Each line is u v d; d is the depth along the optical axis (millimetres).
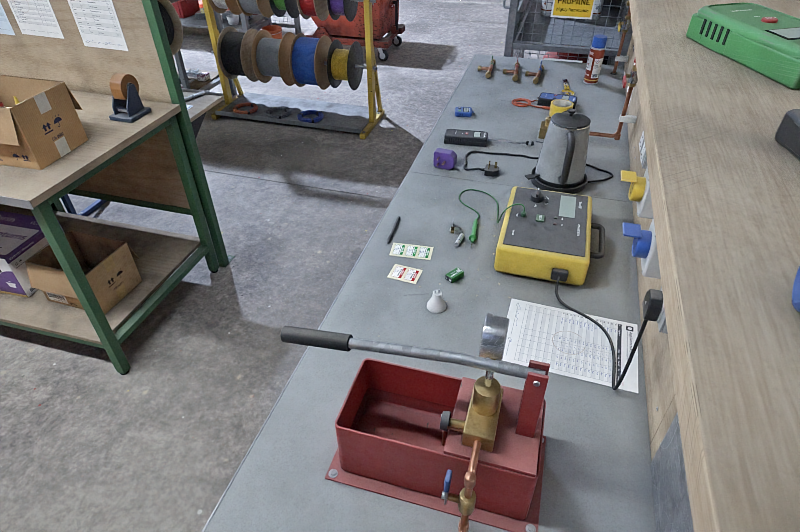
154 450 2041
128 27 2158
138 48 2204
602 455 1018
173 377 2309
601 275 1424
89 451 2042
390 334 1261
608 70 2606
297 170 3699
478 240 1547
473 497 825
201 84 4388
